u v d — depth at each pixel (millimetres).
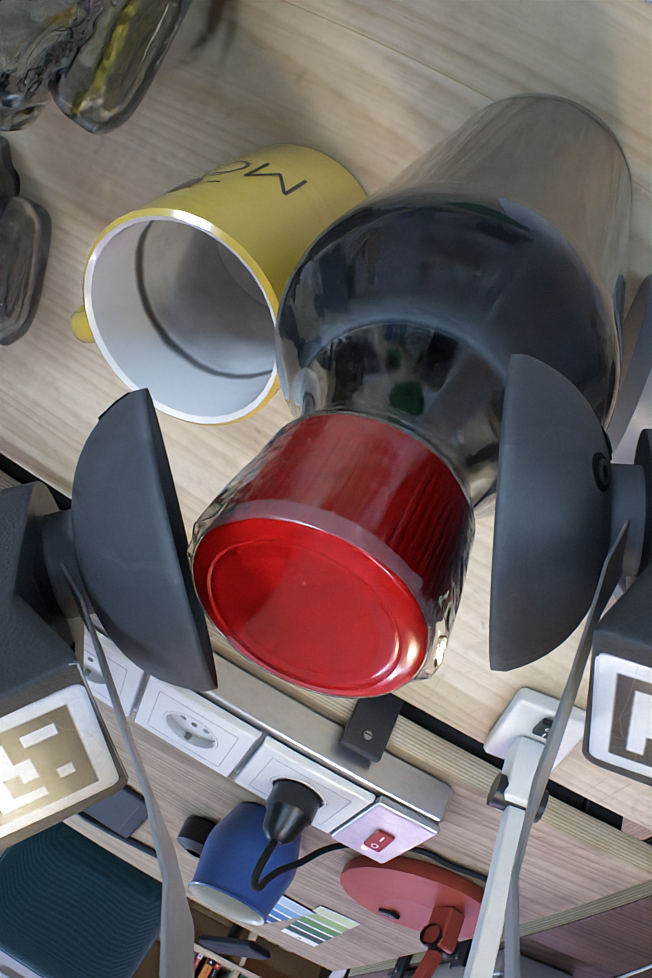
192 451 408
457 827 518
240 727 459
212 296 305
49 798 66
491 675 426
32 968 1359
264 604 92
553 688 412
